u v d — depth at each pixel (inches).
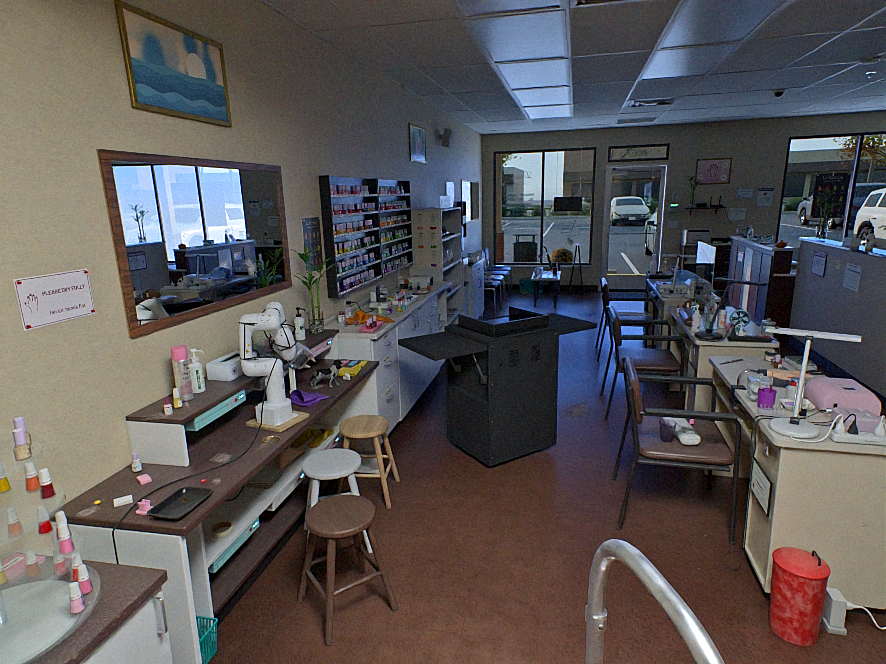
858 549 90.80
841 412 91.88
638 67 188.68
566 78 200.98
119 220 81.27
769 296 256.00
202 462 85.39
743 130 350.95
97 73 78.34
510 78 199.39
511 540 113.85
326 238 147.74
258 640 90.37
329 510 94.01
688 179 360.86
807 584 84.69
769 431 91.68
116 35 81.38
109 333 81.16
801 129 344.36
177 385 89.19
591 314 318.77
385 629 91.70
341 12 124.08
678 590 99.24
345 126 159.95
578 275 393.63
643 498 128.32
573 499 128.38
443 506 126.63
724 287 359.42
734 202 361.39
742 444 134.87
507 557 108.65
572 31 143.70
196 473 81.53
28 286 69.27
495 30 140.55
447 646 88.02
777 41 162.55
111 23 80.53
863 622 92.16
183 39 94.15
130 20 83.35
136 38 84.46
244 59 111.53
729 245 353.02
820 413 98.53
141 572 64.57
